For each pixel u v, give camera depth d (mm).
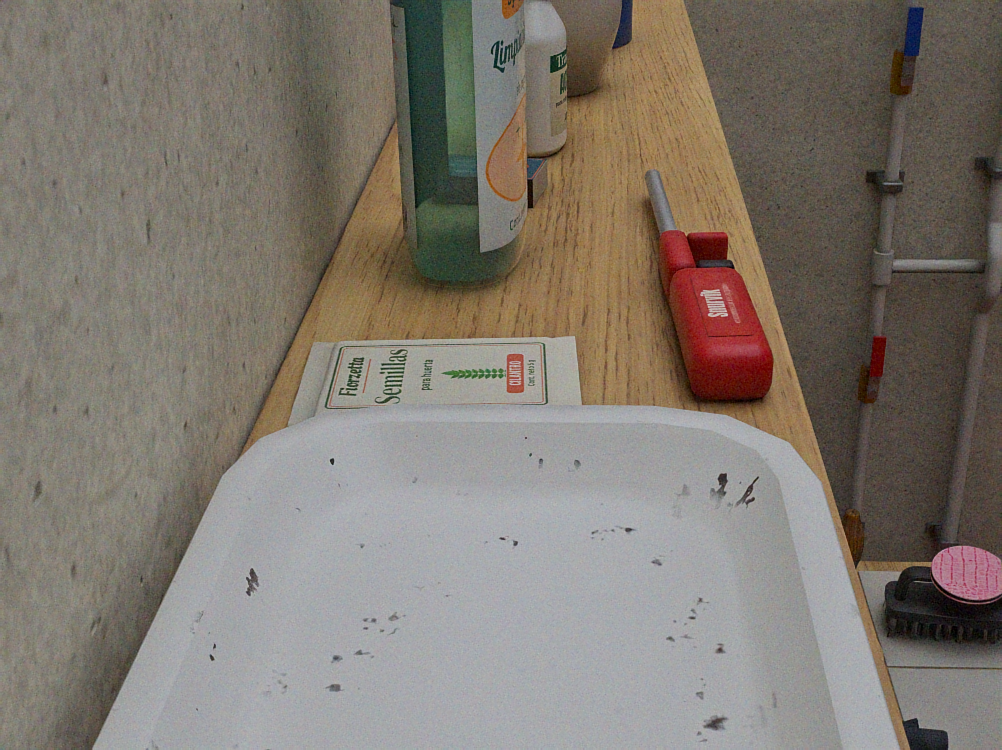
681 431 430
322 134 620
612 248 631
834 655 326
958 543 2273
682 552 404
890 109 2011
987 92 1992
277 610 379
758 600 374
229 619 357
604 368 518
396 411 444
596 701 345
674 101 856
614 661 359
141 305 370
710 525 415
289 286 553
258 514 396
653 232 648
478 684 352
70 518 320
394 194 707
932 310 2151
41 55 302
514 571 397
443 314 567
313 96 599
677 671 355
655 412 439
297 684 353
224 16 453
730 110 2026
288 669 359
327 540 414
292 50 556
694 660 359
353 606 383
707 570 395
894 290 2140
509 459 435
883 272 2063
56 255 311
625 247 631
